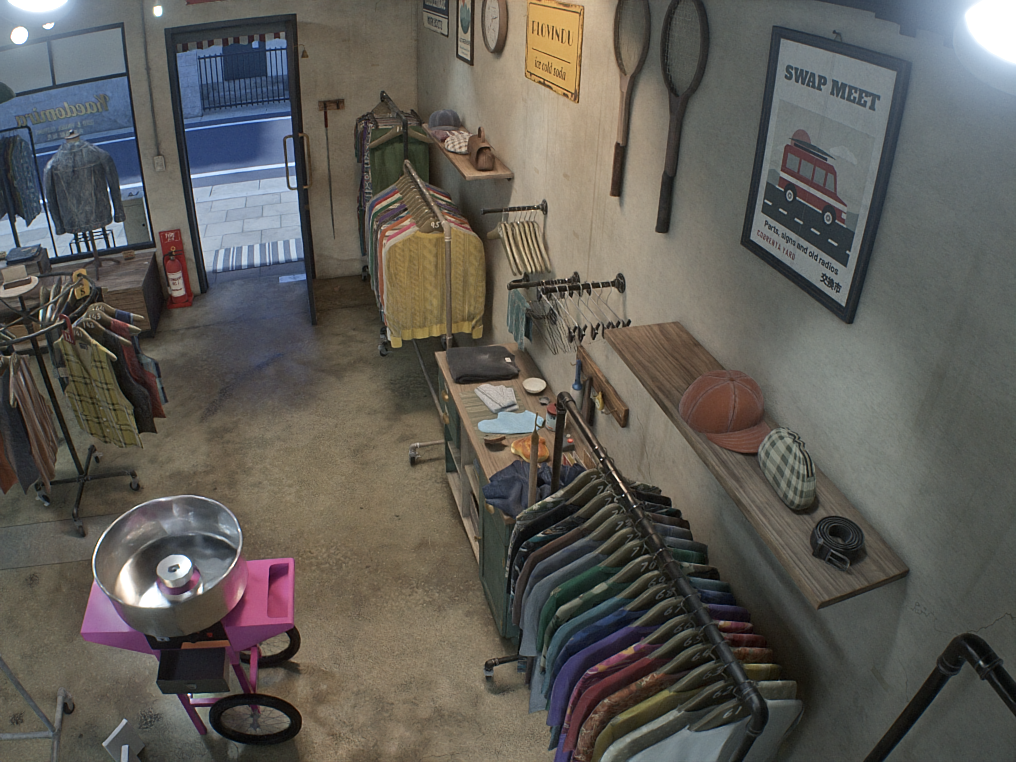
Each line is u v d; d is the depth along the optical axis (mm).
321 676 2816
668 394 1694
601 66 2211
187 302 5535
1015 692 681
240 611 2236
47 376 3172
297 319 5396
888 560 1237
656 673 1446
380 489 3828
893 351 1216
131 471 3616
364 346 5079
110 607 2186
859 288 1270
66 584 3086
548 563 1787
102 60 4560
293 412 4387
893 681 1272
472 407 3076
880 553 1254
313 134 5312
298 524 3573
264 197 7849
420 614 3132
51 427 3125
